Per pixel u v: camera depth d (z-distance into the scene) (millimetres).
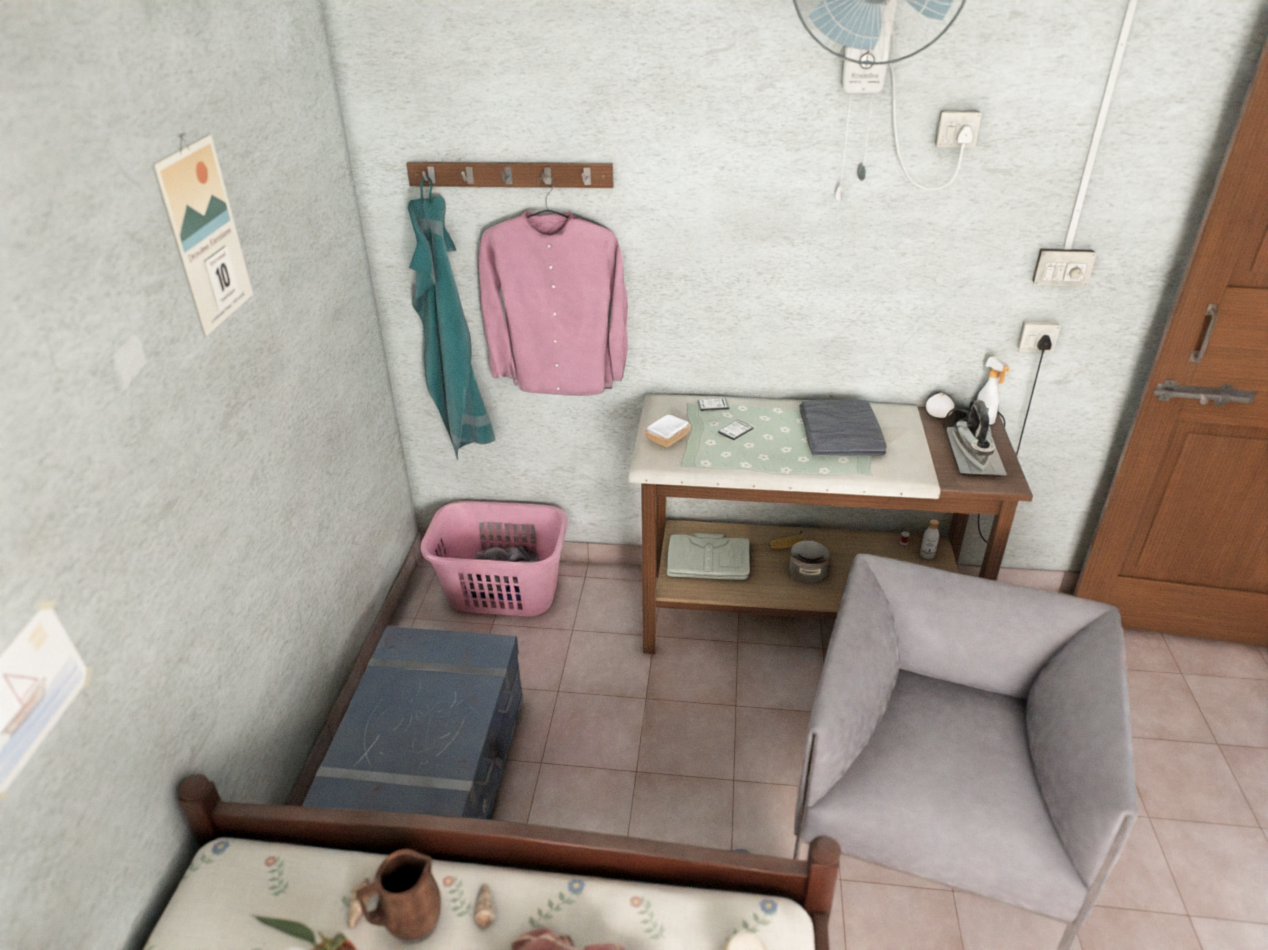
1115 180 2672
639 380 3256
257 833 2194
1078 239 2781
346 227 2935
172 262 2036
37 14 1612
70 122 1704
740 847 2670
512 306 3080
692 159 2796
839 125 2685
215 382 2234
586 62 2677
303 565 2761
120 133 1842
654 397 3235
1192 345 2728
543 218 2916
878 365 3103
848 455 2881
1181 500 3019
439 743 2613
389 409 3396
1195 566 3143
